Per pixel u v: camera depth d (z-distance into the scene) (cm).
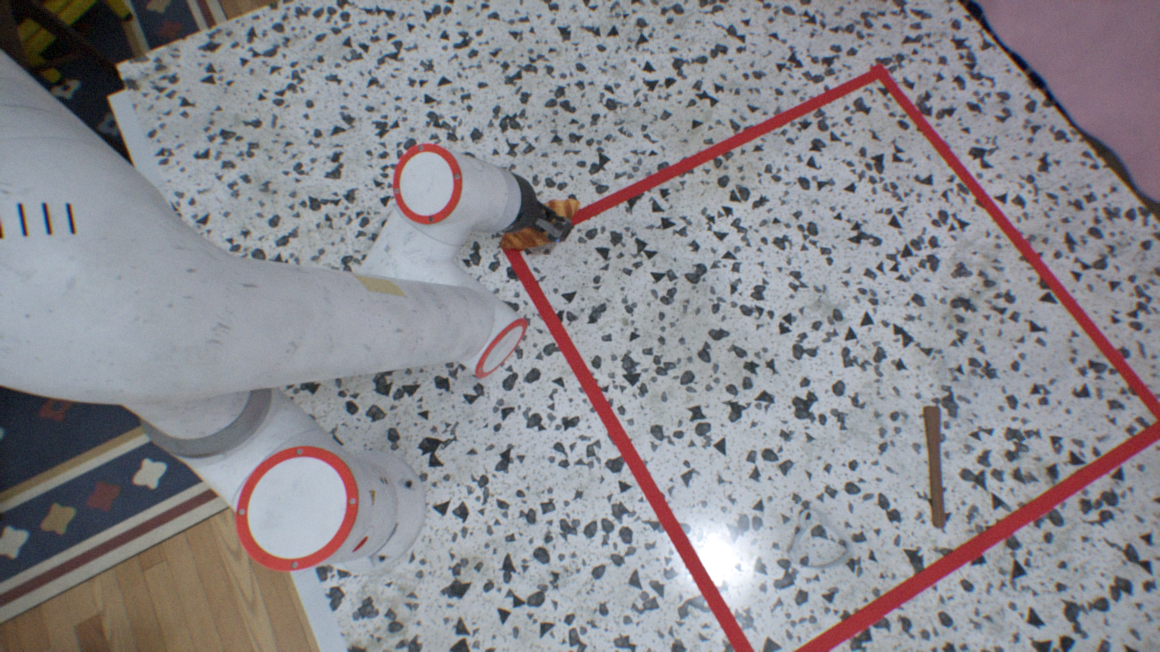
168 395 29.2
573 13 103.9
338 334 37.7
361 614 75.8
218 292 29.0
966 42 103.0
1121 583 77.8
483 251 90.5
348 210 92.3
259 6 193.7
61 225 24.6
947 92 99.9
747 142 96.6
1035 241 92.0
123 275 25.7
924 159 96.1
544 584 77.0
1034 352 86.8
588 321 87.5
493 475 80.9
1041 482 81.5
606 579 77.3
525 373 85.1
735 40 102.6
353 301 39.5
